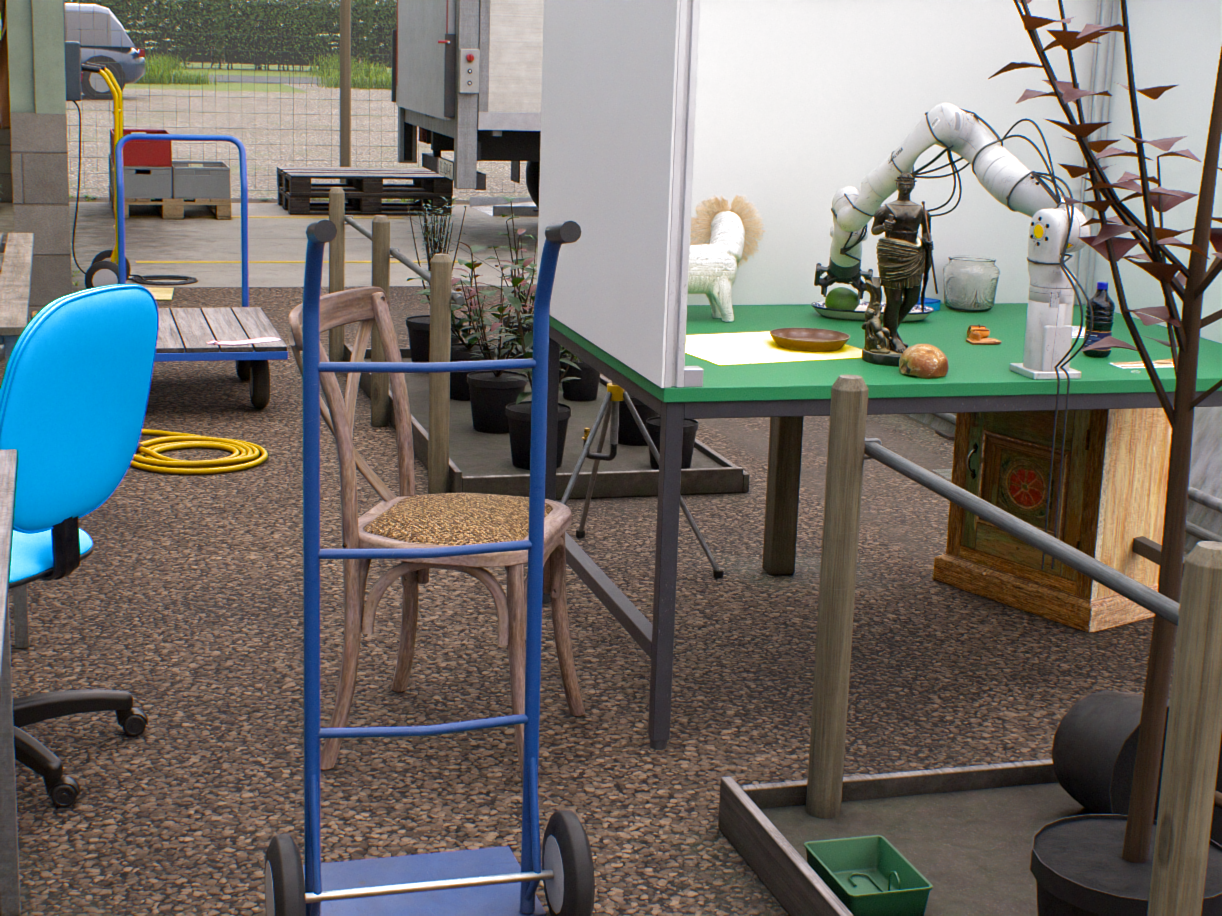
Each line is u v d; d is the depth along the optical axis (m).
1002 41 4.795
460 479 5.678
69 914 3.035
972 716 4.064
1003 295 4.956
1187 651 2.248
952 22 4.747
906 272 3.943
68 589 4.725
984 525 4.934
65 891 3.113
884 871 3.173
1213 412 5.618
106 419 3.461
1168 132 4.611
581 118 4.153
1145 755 2.629
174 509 5.517
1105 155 2.490
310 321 2.756
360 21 48.316
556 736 3.866
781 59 4.648
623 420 6.356
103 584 4.776
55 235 7.759
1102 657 4.484
